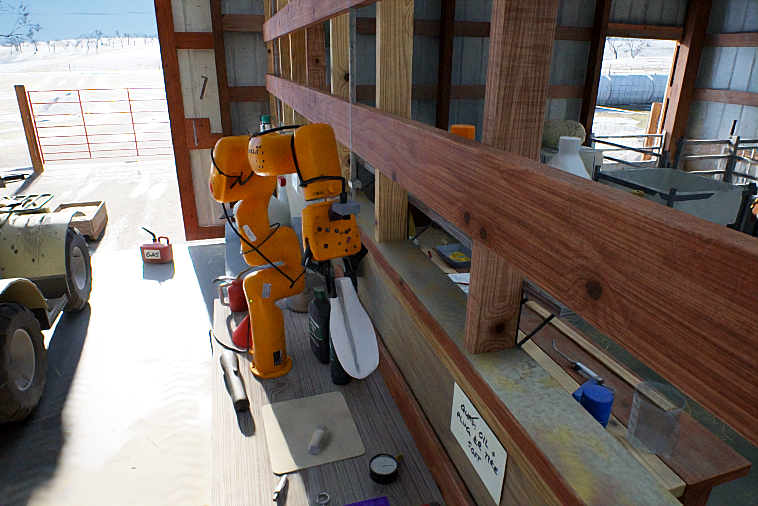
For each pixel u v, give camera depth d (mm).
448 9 4588
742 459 1121
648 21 5453
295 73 2907
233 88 4443
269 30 3598
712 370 381
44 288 3169
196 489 2125
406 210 1427
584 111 5494
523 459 734
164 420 2534
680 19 5561
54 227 3277
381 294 1420
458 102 5187
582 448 680
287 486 1054
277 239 1330
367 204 1816
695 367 397
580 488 615
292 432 1206
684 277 400
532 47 714
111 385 2797
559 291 567
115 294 3881
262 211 1298
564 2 5094
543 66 730
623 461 657
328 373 1440
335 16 1640
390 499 1025
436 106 5047
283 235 1343
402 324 1255
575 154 913
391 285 1315
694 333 395
